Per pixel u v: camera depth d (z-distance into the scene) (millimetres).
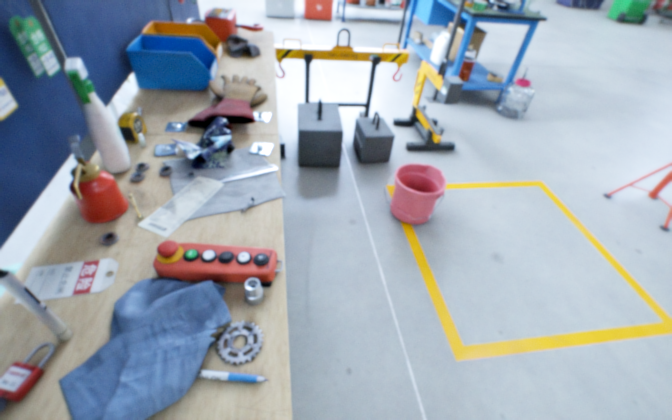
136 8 1192
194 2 1940
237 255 600
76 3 829
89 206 648
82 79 641
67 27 789
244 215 731
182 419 444
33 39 613
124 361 482
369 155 2367
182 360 470
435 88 3235
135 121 874
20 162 627
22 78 642
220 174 826
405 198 1885
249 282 562
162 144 892
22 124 636
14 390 435
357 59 2424
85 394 453
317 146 2208
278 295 594
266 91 1192
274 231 705
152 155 859
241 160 876
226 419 449
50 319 467
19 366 457
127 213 705
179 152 879
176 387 449
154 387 440
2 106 537
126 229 673
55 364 479
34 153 664
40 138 683
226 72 1282
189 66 1087
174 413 449
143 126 913
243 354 513
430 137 2547
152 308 521
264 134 981
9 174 600
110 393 457
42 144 688
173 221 698
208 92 1146
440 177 1958
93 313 540
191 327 526
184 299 543
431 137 2549
